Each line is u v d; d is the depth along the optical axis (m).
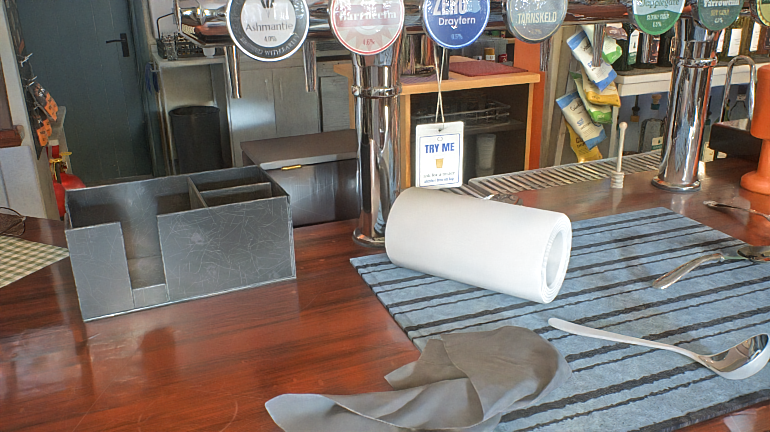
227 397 0.578
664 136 1.077
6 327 0.700
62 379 0.608
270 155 0.961
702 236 0.887
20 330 0.694
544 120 2.329
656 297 0.727
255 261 0.767
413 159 2.853
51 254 0.878
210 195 0.794
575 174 1.270
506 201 1.029
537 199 1.053
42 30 4.392
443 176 0.866
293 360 0.631
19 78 1.763
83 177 4.787
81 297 0.696
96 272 0.695
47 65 4.469
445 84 2.148
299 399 0.548
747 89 2.666
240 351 0.647
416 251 0.744
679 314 0.691
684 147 1.053
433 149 0.849
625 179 1.142
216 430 0.536
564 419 0.535
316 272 0.814
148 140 4.846
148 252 0.857
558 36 2.215
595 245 0.865
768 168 1.058
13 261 0.859
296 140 1.043
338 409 0.554
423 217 0.740
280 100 4.397
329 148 0.992
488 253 0.694
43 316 0.721
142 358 0.639
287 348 0.651
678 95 1.035
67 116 4.617
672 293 0.735
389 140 0.841
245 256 0.760
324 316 0.710
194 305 0.739
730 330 0.659
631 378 0.586
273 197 0.753
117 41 4.530
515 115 2.424
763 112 1.025
